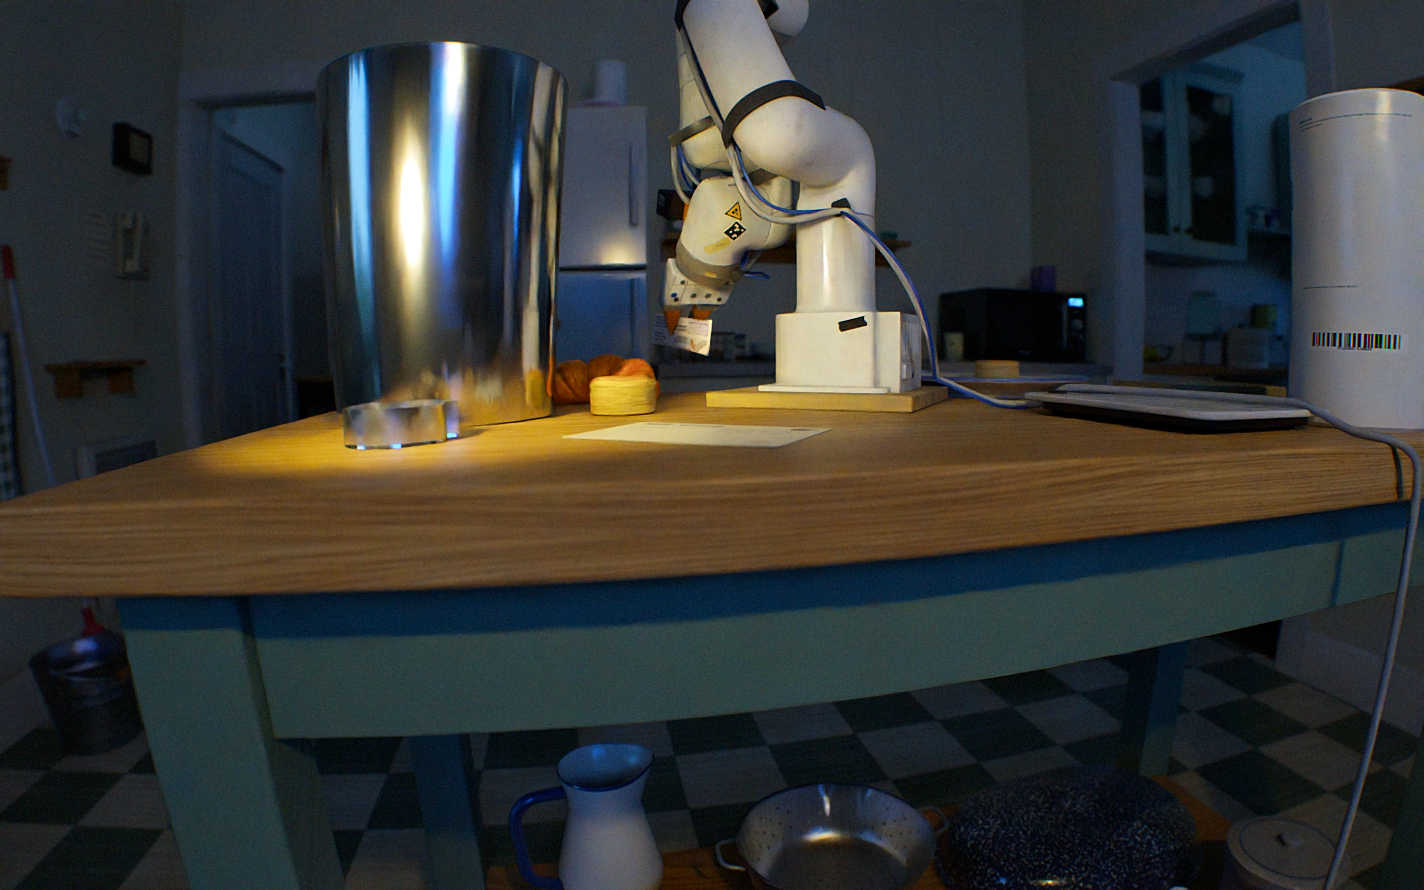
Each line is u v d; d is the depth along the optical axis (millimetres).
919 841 920
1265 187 3544
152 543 278
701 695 401
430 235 527
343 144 515
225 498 285
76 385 1800
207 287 2780
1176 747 1625
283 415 3666
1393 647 434
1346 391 507
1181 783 1472
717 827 1439
